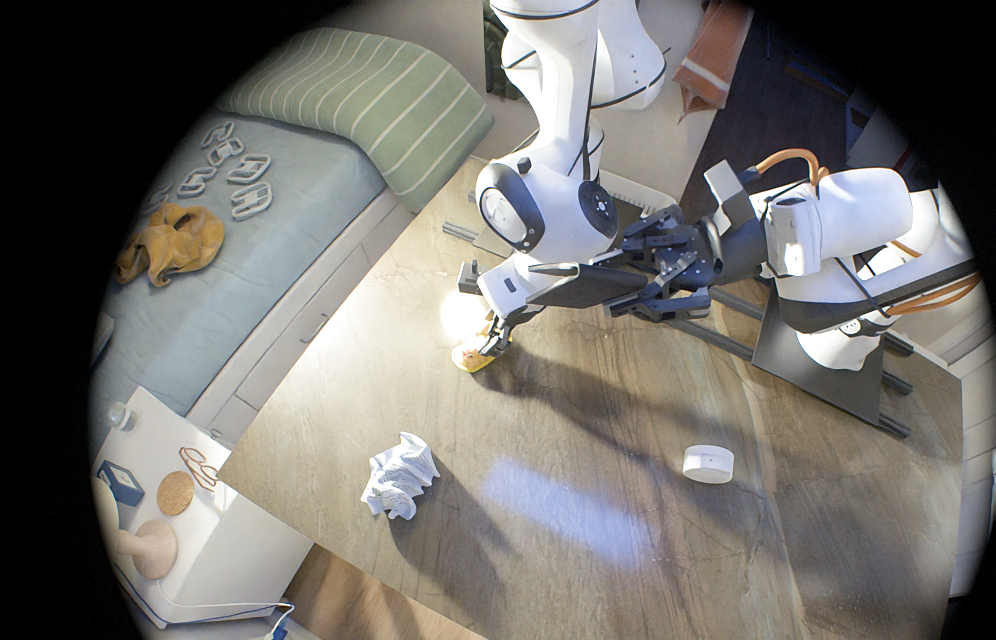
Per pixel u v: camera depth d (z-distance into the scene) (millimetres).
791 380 760
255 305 1155
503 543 641
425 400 724
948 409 798
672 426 736
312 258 1286
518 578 623
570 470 693
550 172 455
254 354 1222
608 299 413
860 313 426
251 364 1227
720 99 1158
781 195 355
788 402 771
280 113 1228
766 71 2752
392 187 1358
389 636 1211
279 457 667
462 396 731
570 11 308
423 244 858
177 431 823
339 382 726
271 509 634
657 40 1144
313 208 1191
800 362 777
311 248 1261
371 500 628
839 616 625
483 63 1461
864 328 669
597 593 622
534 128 1637
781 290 486
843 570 655
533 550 640
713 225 377
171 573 712
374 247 1538
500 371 755
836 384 765
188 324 979
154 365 927
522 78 561
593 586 626
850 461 733
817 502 699
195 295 1002
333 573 1267
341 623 1213
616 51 490
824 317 446
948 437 771
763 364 769
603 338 797
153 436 814
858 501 704
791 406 768
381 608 1240
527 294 546
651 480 695
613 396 751
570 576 629
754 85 2615
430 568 620
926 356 852
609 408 741
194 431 827
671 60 1183
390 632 1215
